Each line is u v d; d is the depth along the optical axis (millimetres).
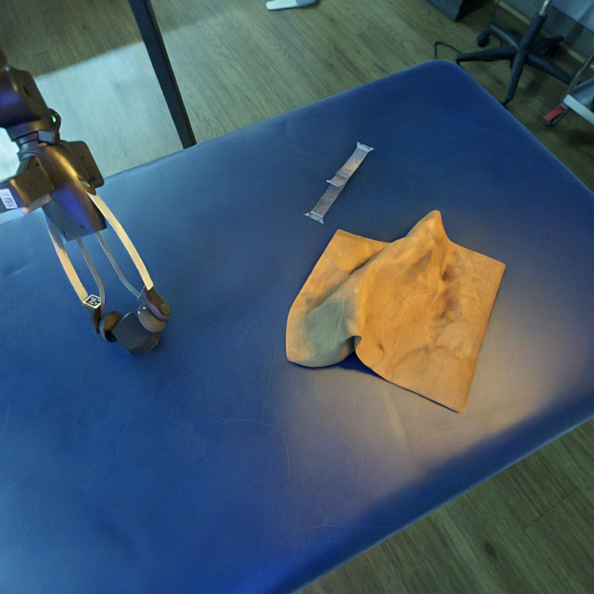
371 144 641
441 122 660
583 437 1062
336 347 428
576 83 1405
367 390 467
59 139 379
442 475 430
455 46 1801
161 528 412
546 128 1563
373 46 1817
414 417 454
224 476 432
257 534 408
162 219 585
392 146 638
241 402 465
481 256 537
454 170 613
